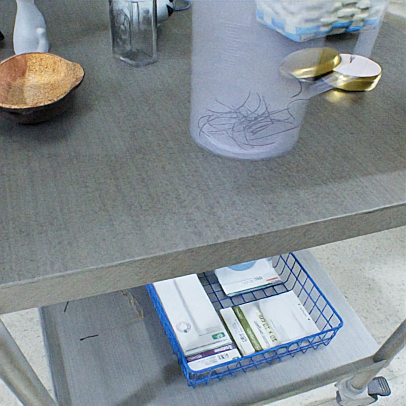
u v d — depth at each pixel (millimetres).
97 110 454
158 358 866
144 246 320
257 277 1019
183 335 871
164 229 334
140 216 343
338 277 1399
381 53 601
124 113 452
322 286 1014
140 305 901
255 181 380
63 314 930
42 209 344
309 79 527
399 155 418
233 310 937
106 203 352
